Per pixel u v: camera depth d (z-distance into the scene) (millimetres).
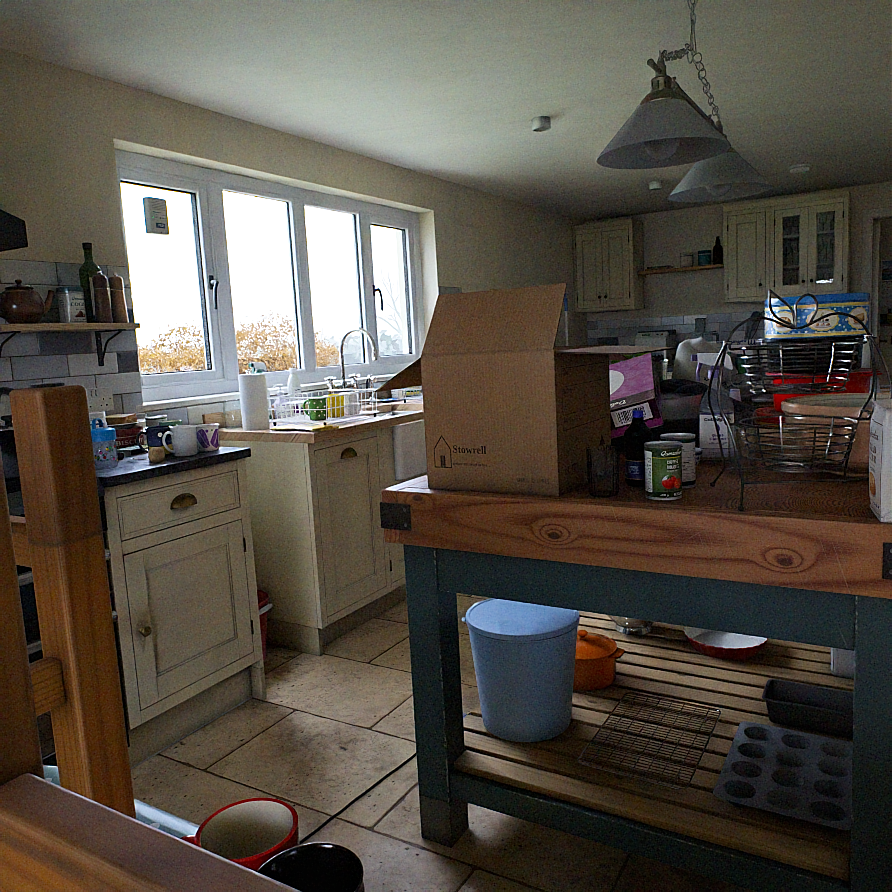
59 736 619
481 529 1643
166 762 2315
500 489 1658
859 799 1356
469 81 3023
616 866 1763
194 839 603
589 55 2808
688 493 1555
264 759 2302
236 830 647
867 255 5900
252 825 652
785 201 5847
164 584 2324
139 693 2246
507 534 1612
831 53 2923
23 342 2539
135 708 2235
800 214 5816
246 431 3092
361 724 2482
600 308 6724
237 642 2579
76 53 2539
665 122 1636
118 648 2181
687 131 1613
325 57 2690
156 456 2319
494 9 2370
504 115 3514
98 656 615
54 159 2625
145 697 2264
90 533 607
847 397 1817
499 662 1883
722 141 1722
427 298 4871
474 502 1643
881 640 1302
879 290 6393
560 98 3304
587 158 4475
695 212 6517
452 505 1673
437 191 4793
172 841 210
